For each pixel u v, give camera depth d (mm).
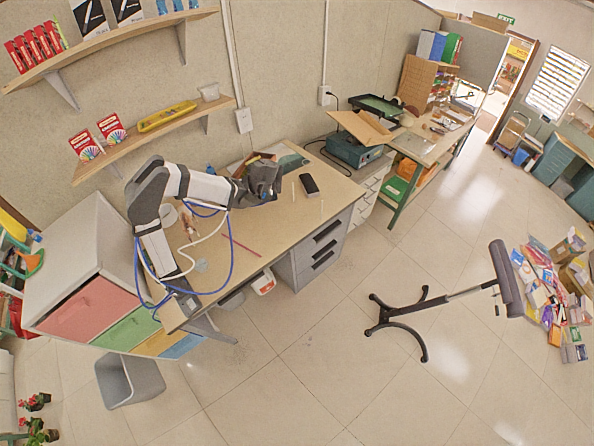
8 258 981
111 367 738
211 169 949
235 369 1022
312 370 1037
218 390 933
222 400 899
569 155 1689
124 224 700
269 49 716
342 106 1284
